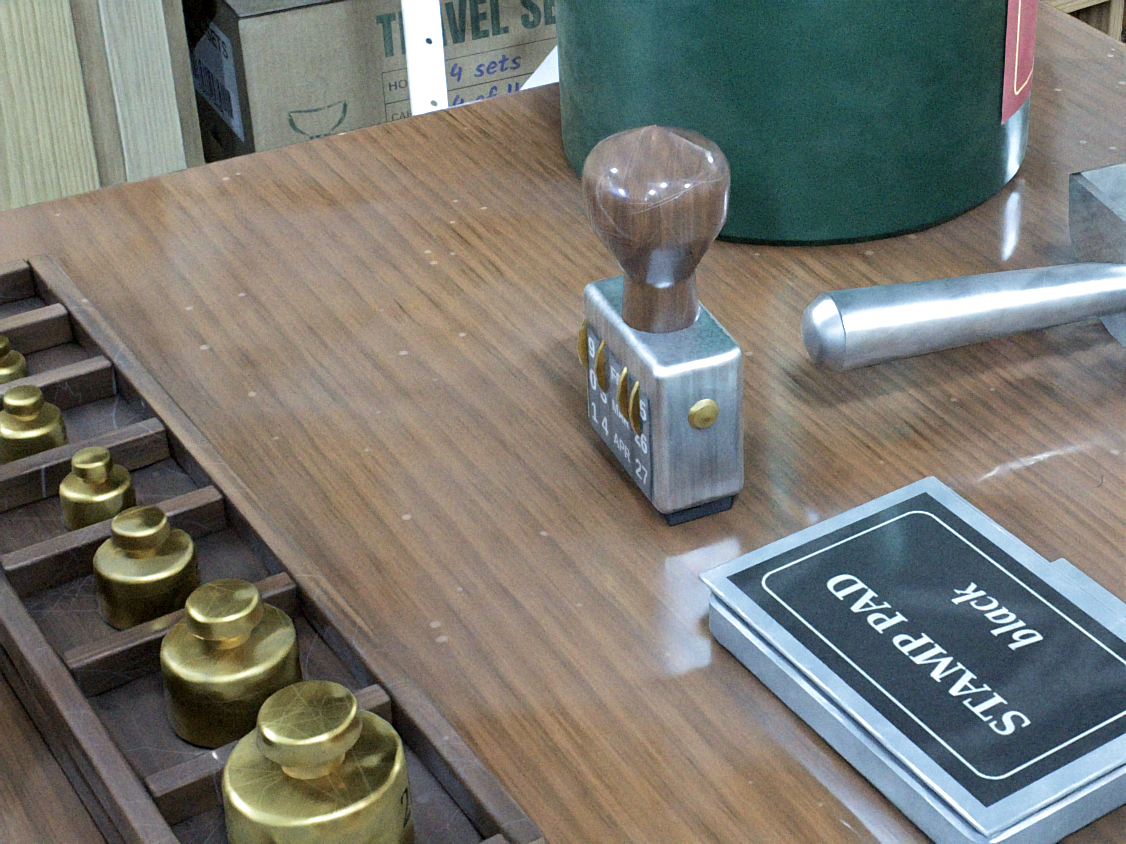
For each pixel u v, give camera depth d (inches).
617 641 18.72
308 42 86.43
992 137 25.46
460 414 21.71
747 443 21.38
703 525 20.19
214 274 24.01
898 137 24.44
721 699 18.11
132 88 76.97
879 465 21.11
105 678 17.39
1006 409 22.03
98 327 21.55
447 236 24.89
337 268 24.19
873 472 21.00
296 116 87.48
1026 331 22.13
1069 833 16.75
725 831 16.80
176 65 81.42
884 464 21.12
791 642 17.83
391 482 20.68
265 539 18.65
